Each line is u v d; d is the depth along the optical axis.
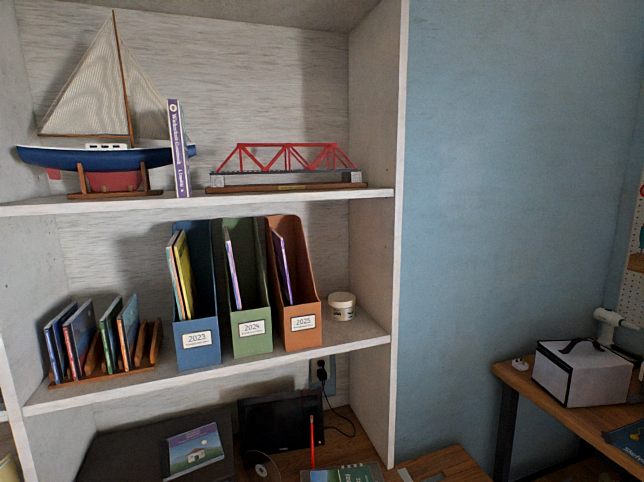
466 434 1.442
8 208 0.536
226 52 0.833
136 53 0.774
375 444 0.980
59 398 0.621
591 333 1.581
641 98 1.358
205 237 0.883
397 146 0.728
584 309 1.528
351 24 0.858
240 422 0.949
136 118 0.692
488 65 1.110
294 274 0.978
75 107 0.652
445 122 1.101
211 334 0.701
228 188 0.724
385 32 0.734
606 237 1.476
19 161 0.661
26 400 0.616
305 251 0.849
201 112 0.842
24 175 0.674
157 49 0.786
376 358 0.922
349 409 1.147
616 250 1.490
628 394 1.150
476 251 1.254
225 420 0.931
